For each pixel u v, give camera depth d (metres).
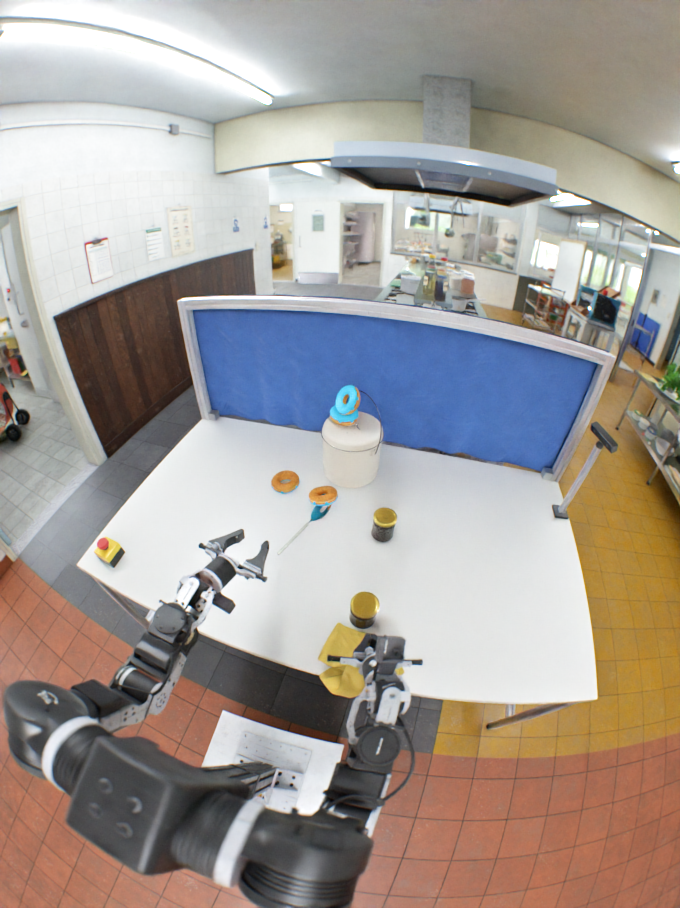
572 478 2.186
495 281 6.232
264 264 4.046
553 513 1.023
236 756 0.622
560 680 0.581
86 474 2.162
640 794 0.452
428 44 0.774
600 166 1.456
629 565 1.527
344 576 0.869
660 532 1.688
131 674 0.385
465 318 0.896
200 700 1.093
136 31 0.396
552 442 1.109
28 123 0.622
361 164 1.477
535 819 0.583
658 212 1.429
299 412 1.353
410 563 0.900
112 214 1.657
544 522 0.996
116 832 0.094
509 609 0.765
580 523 1.839
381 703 0.384
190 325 1.171
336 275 7.187
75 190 1.264
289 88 1.500
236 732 0.691
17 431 2.457
